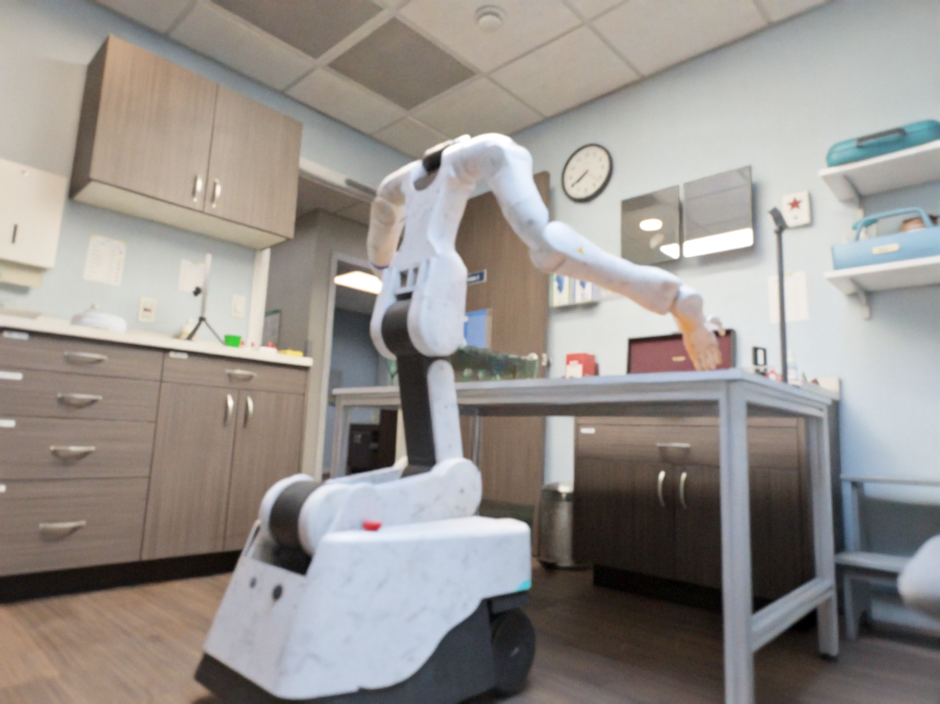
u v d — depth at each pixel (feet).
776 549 6.259
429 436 4.870
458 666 3.886
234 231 9.352
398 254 5.228
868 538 7.006
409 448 5.050
